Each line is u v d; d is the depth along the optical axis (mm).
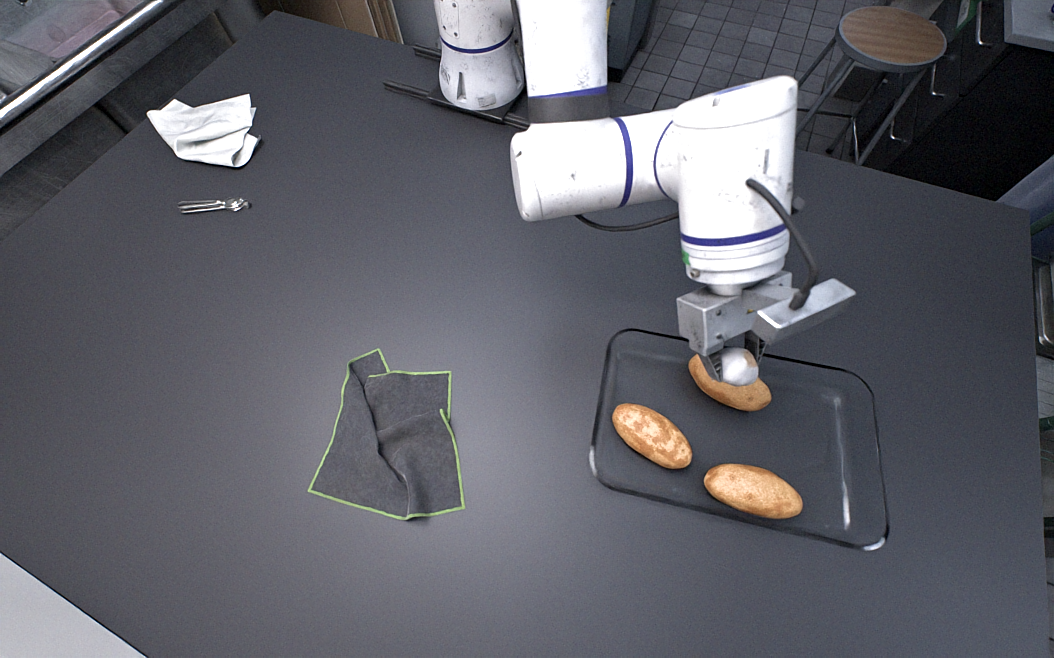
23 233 850
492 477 622
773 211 364
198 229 840
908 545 569
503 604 554
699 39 2381
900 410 645
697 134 351
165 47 1067
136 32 997
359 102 988
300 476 632
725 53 2324
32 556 596
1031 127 1305
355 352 715
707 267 406
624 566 568
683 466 577
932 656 517
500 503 607
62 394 699
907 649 521
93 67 955
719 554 571
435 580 568
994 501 588
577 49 387
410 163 899
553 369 691
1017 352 679
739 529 583
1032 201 1172
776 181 352
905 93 1433
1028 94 1245
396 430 632
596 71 404
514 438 646
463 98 925
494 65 862
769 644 527
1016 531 572
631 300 741
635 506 600
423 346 716
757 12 2475
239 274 791
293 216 847
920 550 566
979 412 640
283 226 837
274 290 773
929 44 1364
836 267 757
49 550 599
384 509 606
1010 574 551
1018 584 546
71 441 665
